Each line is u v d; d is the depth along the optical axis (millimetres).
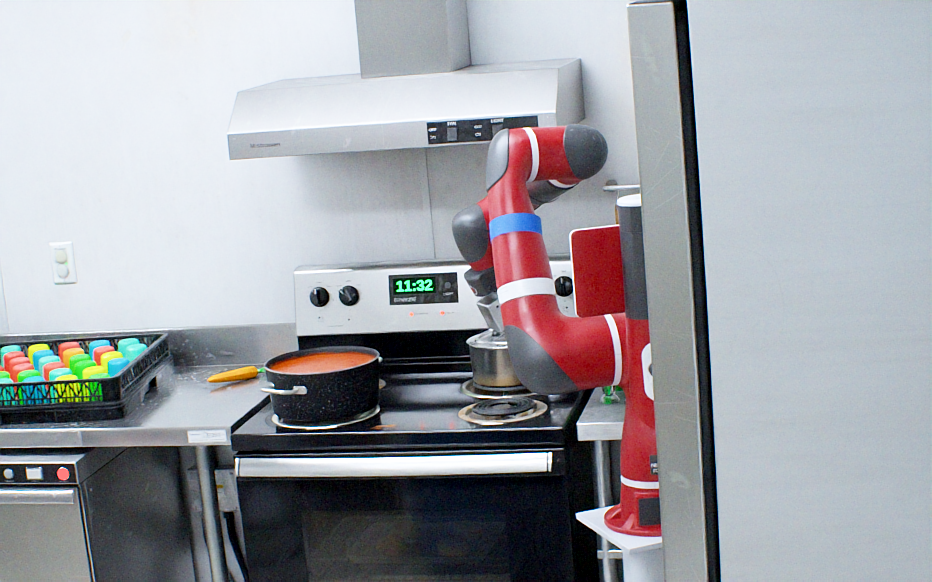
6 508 3964
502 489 3707
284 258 4384
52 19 4385
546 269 3172
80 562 3951
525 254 3160
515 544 3727
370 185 4296
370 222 4316
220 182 4379
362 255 4338
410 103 3815
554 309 3152
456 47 4015
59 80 4416
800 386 1745
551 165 3243
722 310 1746
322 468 3717
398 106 3817
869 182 1687
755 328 1743
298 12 4243
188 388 4241
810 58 1675
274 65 4284
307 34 4250
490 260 3633
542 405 3817
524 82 3782
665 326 1764
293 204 4349
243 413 3949
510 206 3184
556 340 3112
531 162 3225
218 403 4063
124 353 4379
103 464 4044
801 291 1725
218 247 4416
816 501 1766
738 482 1780
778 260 1723
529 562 3729
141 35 4342
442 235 4284
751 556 1793
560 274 4155
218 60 4313
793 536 1779
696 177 1739
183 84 4345
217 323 4460
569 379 3119
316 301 4254
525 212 3185
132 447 4218
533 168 3234
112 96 4393
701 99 1706
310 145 3842
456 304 4213
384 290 4253
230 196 4381
